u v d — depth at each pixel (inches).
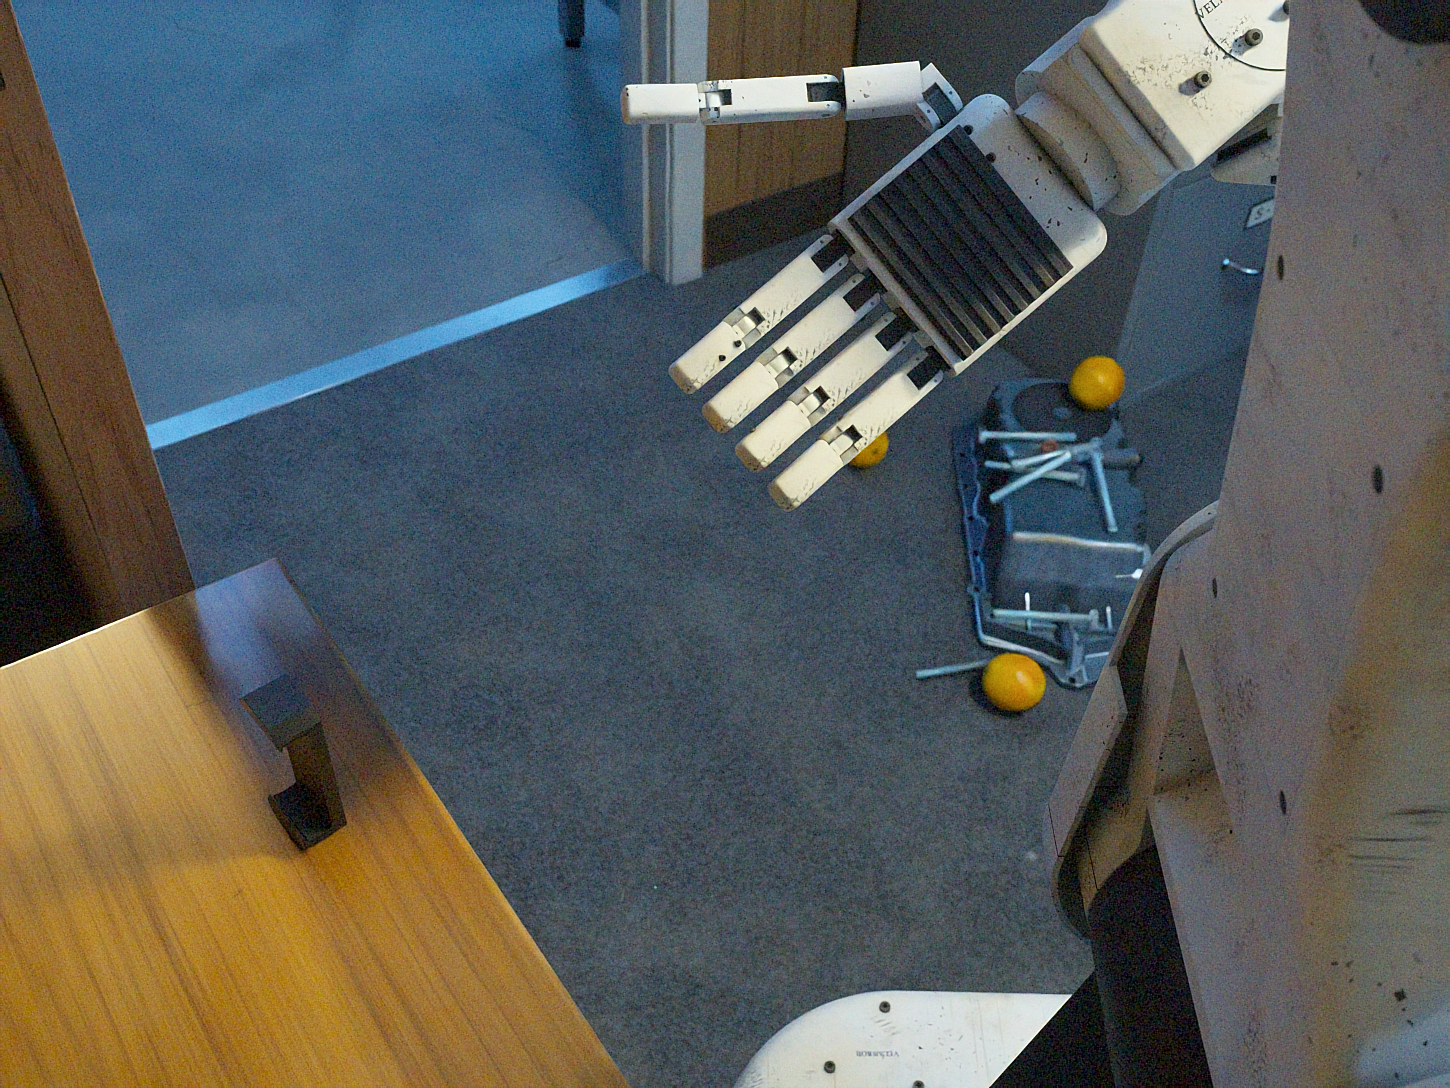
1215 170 24.65
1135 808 21.66
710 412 22.45
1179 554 18.37
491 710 64.75
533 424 78.67
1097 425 72.48
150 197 93.37
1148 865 21.34
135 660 28.24
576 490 75.07
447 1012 23.28
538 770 62.52
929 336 22.98
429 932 24.28
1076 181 22.89
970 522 73.57
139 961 23.75
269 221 91.83
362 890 24.81
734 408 22.50
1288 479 13.69
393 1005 23.34
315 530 72.43
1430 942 13.69
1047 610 68.23
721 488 75.51
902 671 67.08
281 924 24.30
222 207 92.80
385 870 25.10
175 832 25.51
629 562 71.51
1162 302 76.56
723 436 78.44
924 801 61.98
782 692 65.98
